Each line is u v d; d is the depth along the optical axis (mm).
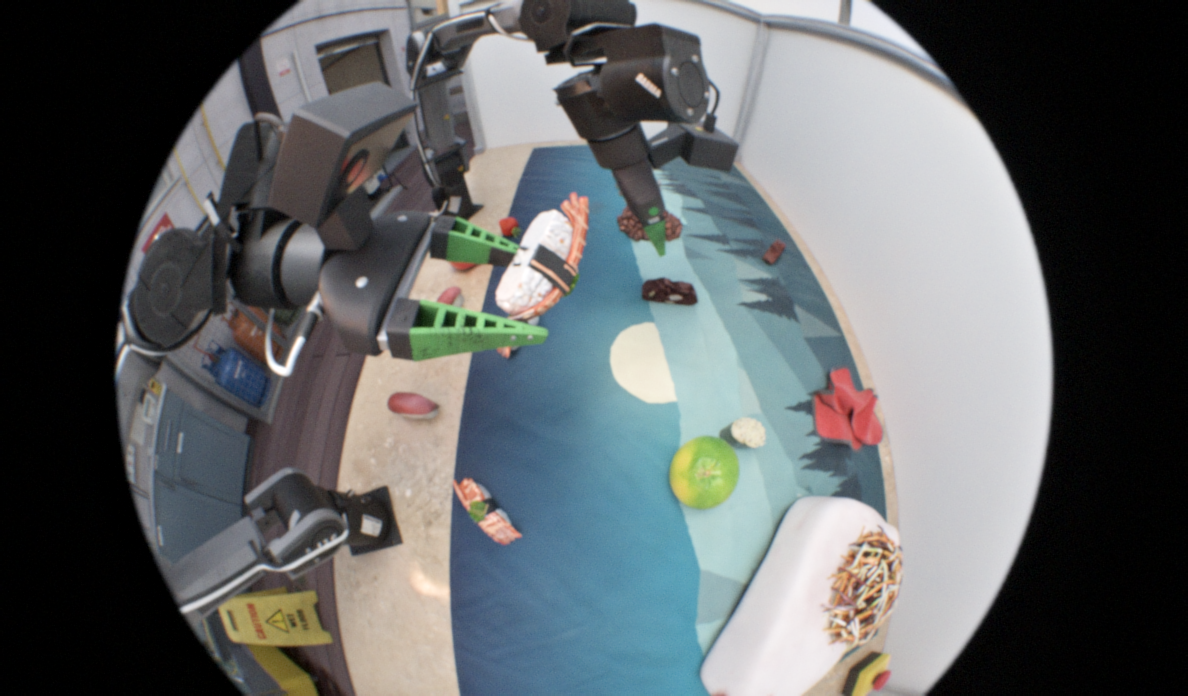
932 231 159
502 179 616
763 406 341
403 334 108
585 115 158
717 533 274
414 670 182
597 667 205
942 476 162
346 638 183
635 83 109
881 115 146
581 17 82
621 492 301
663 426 334
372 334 104
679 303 411
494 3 265
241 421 1004
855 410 291
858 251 353
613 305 414
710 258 465
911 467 236
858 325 387
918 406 238
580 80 133
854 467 290
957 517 104
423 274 461
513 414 343
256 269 76
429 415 333
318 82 765
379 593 231
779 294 428
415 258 138
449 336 121
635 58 97
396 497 293
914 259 218
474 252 165
